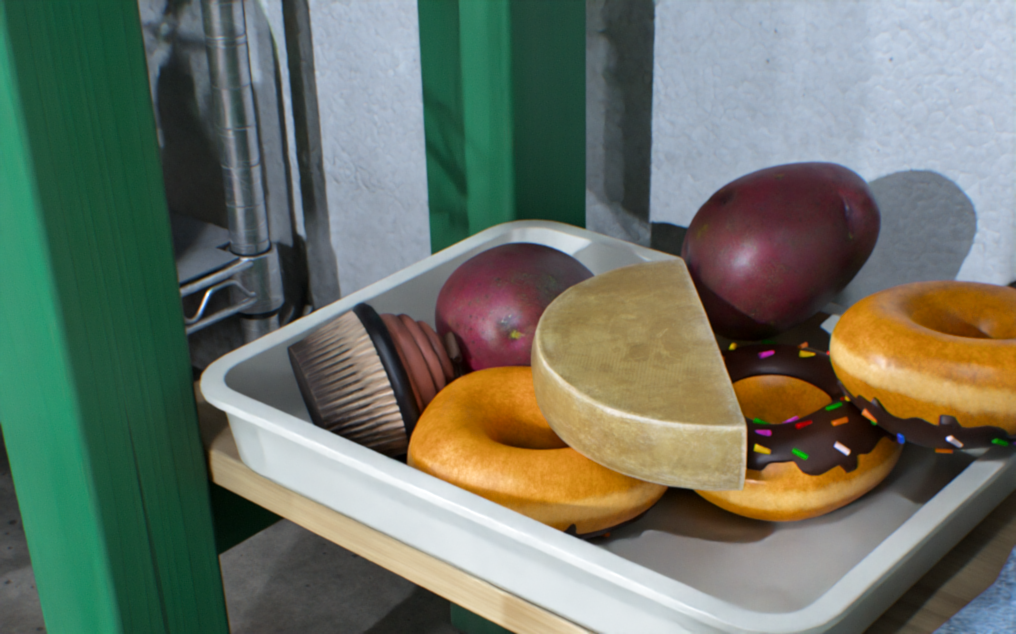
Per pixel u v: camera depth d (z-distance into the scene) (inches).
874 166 31.54
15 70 22.18
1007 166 29.71
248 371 26.79
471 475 23.49
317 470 25.18
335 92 40.84
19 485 27.23
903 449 26.80
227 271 40.26
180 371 26.31
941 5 29.22
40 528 27.40
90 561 26.70
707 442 22.50
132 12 23.29
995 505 25.00
